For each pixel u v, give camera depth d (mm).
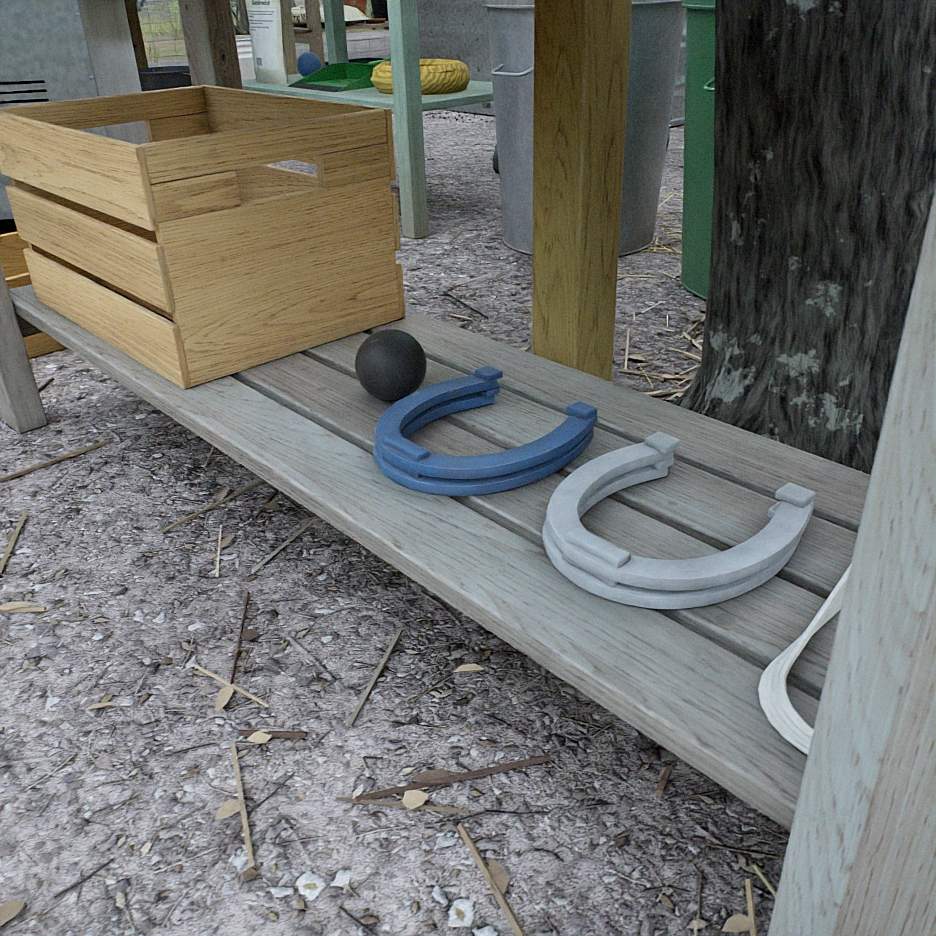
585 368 1162
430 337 1106
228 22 1350
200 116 1341
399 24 2026
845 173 927
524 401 934
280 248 1006
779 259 1012
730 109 986
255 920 645
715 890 655
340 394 963
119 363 1061
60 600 987
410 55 2066
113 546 1078
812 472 787
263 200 973
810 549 684
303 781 755
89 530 1111
